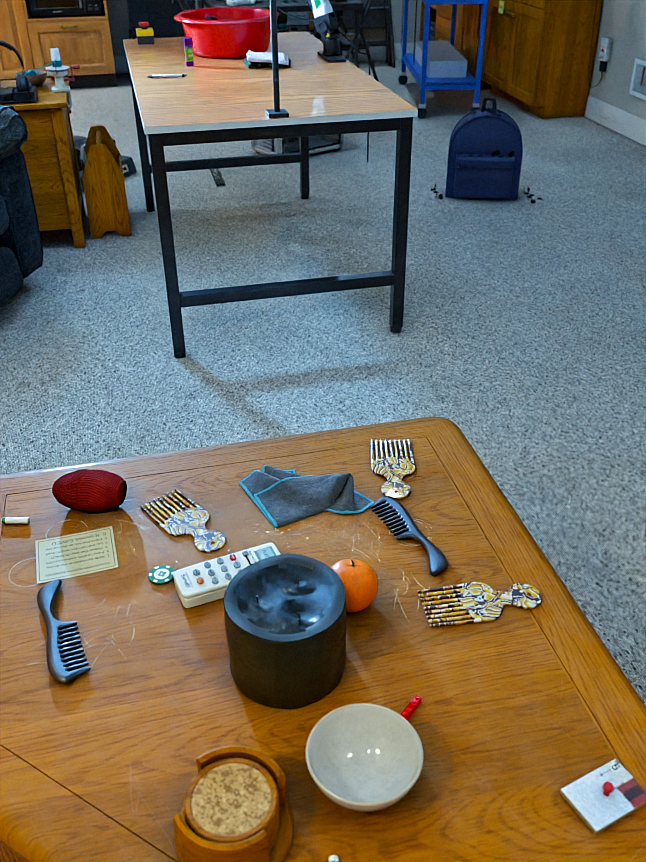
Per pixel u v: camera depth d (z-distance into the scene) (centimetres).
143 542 132.4
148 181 394.1
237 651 103.8
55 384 266.9
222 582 121.0
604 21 519.4
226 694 107.8
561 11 513.3
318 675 104.1
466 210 401.0
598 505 214.3
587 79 539.7
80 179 422.1
